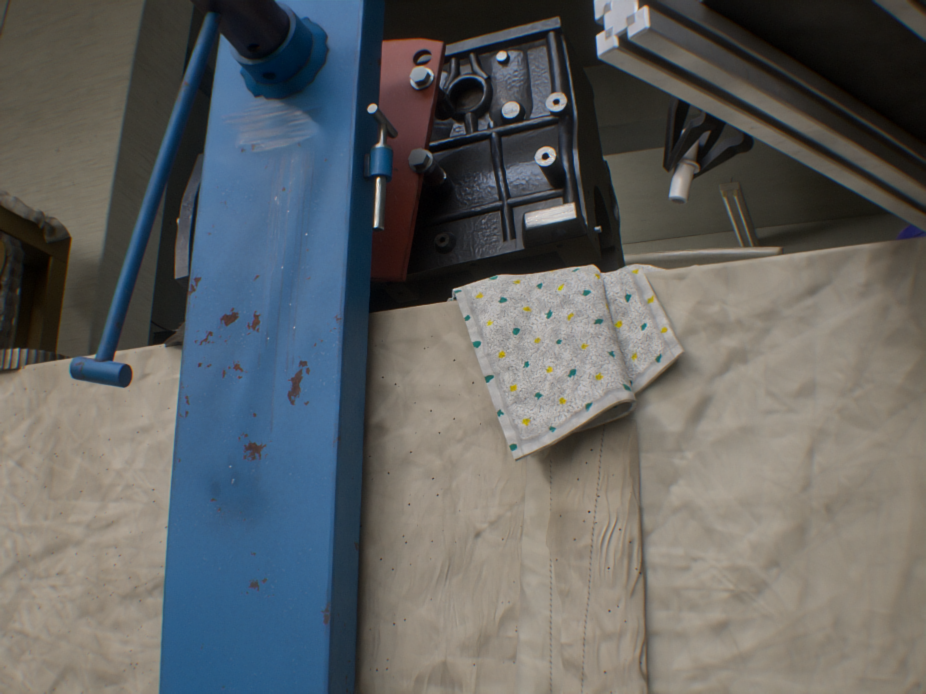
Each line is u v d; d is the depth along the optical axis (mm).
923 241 799
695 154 1105
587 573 817
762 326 838
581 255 1108
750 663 759
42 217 3267
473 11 5408
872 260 814
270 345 928
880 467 755
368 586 905
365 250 964
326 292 925
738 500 801
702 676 773
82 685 1002
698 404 838
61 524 1067
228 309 953
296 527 871
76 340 3625
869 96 693
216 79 1040
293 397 906
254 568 872
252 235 968
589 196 1128
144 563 1001
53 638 1028
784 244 7477
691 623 790
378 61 1030
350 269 932
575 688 799
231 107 1022
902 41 630
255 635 855
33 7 4284
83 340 3613
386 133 983
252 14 922
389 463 934
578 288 889
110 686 988
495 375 875
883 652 712
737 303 852
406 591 890
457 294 930
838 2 601
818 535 759
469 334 944
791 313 831
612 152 5927
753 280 852
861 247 820
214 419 925
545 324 886
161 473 1029
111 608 1010
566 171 1098
